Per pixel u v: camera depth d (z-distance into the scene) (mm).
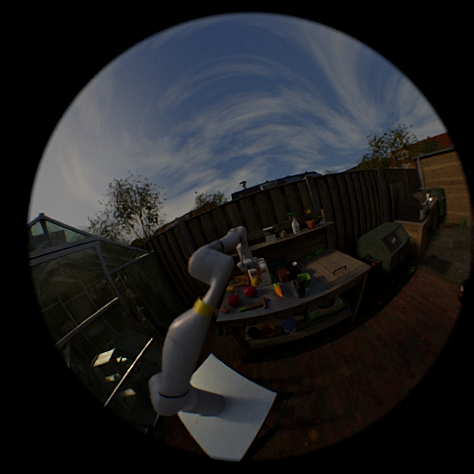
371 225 1096
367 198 1003
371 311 639
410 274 518
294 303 608
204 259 220
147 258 1361
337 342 606
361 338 479
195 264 214
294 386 375
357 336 527
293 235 997
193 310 179
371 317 590
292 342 854
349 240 1152
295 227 985
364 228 1102
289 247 1124
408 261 596
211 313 187
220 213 1143
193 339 140
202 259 220
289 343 856
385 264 546
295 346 792
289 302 633
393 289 620
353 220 1091
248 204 1114
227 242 369
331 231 1139
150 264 1383
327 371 388
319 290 617
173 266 1320
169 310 1573
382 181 880
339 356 461
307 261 1032
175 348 115
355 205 1045
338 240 1159
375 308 639
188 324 151
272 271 1018
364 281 580
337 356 472
